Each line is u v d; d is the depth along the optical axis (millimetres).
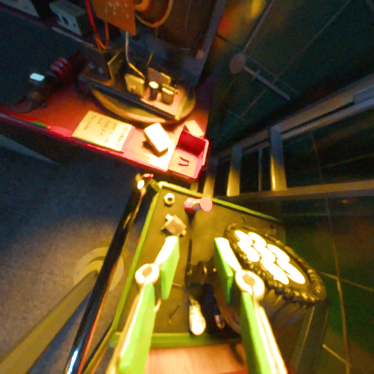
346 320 248
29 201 786
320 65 437
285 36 395
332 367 239
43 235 764
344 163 343
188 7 236
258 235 254
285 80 519
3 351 561
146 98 323
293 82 517
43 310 664
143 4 192
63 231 807
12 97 259
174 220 304
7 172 783
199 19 269
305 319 225
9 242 696
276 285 127
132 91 294
